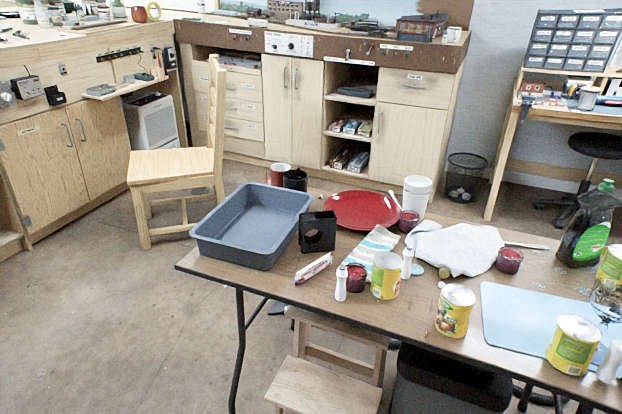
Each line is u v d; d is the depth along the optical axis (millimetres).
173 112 3333
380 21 3263
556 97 2631
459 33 2680
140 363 1891
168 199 2858
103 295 2245
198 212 2942
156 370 1861
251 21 3065
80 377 1836
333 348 1969
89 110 2690
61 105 2535
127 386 1797
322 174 3400
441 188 3311
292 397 1498
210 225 1371
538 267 1314
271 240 1391
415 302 1169
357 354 1945
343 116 3488
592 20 2519
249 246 1361
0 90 2186
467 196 3085
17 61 2279
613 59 2702
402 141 2969
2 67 2224
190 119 3609
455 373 1405
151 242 2639
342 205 1579
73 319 2106
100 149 2822
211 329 2054
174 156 2626
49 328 2060
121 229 2754
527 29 2954
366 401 1492
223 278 1236
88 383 1812
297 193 1511
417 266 1290
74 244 2613
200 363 1892
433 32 2782
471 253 1346
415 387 1463
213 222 1385
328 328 1466
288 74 3075
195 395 1762
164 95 3266
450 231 1432
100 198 2994
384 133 2993
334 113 3337
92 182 2818
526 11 2914
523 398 1716
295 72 3006
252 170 3514
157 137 3230
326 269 1277
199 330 2048
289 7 3457
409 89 2800
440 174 3409
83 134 2645
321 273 1261
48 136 2482
